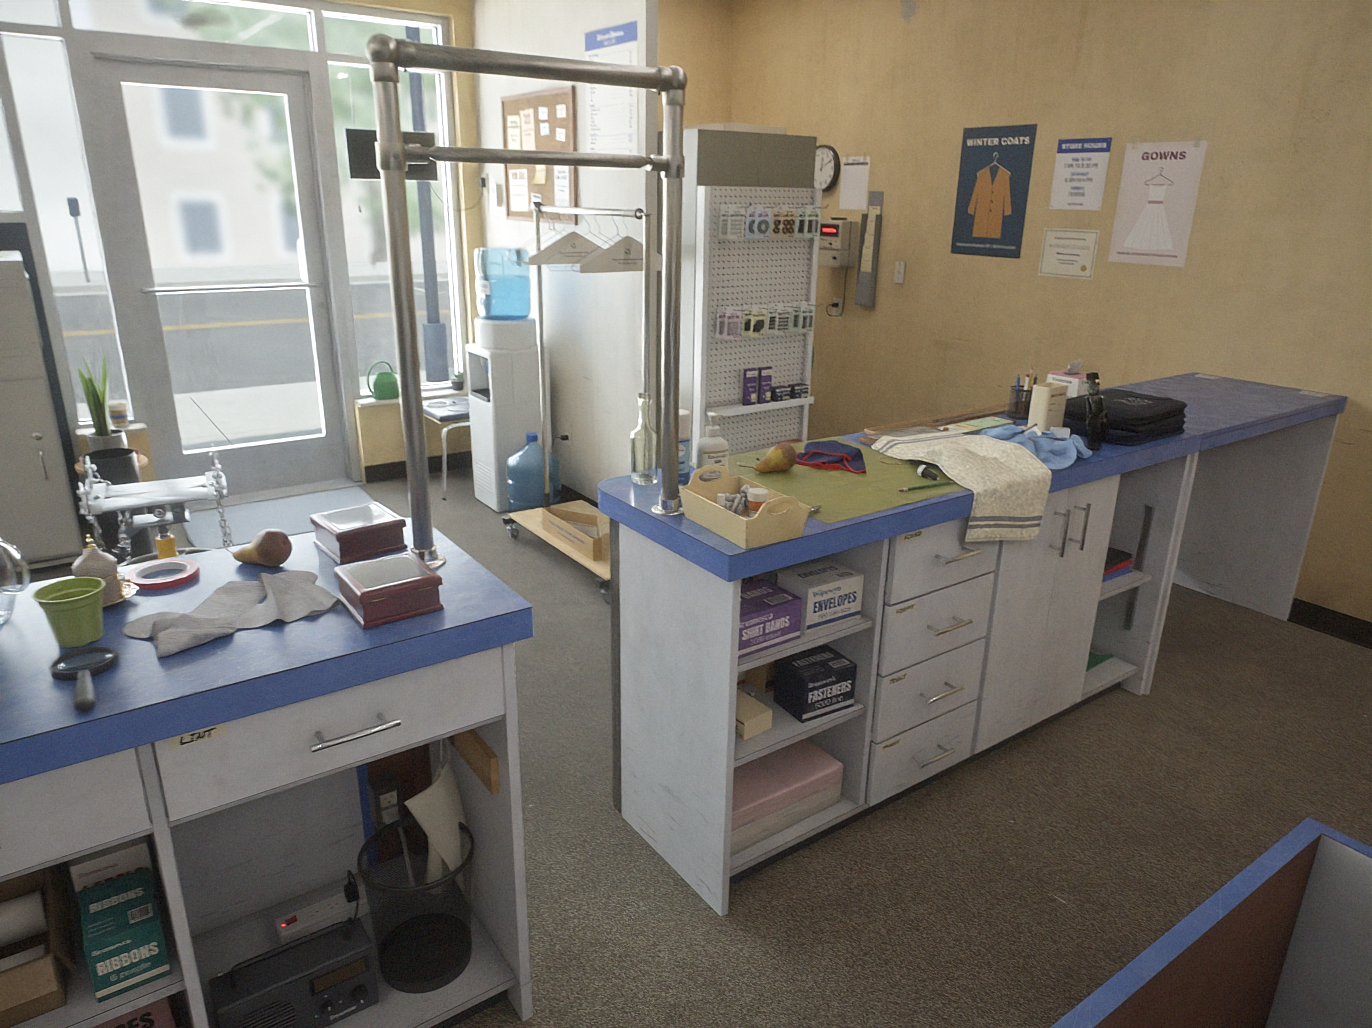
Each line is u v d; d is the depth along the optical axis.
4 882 1.509
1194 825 2.478
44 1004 1.374
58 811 1.242
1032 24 4.150
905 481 2.289
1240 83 3.509
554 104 4.279
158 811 1.339
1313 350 3.466
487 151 1.589
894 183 4.946
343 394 5.073
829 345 5.566
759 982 1.960
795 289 4.045
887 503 2.121
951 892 2.223
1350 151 3.262
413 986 1.788
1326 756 2.798
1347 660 3.389
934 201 4.755
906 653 2.273
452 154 1.555
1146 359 3.993
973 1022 1.874
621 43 3.772
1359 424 3.386
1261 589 3.751
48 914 1.433
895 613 2.201
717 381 3.934
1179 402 2.790
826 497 2.157
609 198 4.056
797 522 1.882
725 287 3.822
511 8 4.477
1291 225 3.452
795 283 4.036
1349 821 2.505
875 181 5.051
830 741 2.421
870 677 2.251
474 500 4.962
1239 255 3.617
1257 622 3.683
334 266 4.861
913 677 2.319
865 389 5.386
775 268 3.948
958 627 2.296
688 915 2.138
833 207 5.341
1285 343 3.539
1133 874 2.293
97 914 1.423
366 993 1.727
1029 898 2.209
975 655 2.458
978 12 4.360
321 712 1.422
